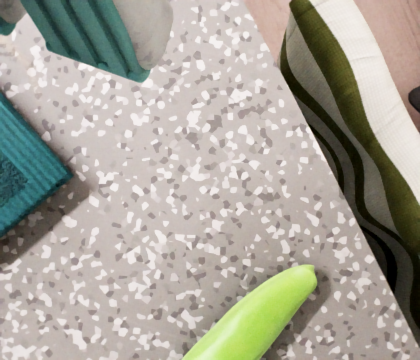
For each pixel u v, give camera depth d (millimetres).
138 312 289
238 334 277
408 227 418
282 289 279
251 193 292
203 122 292
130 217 290
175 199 291
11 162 279
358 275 291
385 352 290
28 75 292
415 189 413
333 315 290
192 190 291
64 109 292
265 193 292
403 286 511
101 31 133
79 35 139
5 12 151
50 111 292
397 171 414
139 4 134
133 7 132
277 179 292
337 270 291
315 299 290
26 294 288
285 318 281
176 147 292
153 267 290
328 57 420
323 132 519
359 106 416
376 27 1218
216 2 294
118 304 289
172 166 291
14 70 292
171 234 290
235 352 277
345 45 414
